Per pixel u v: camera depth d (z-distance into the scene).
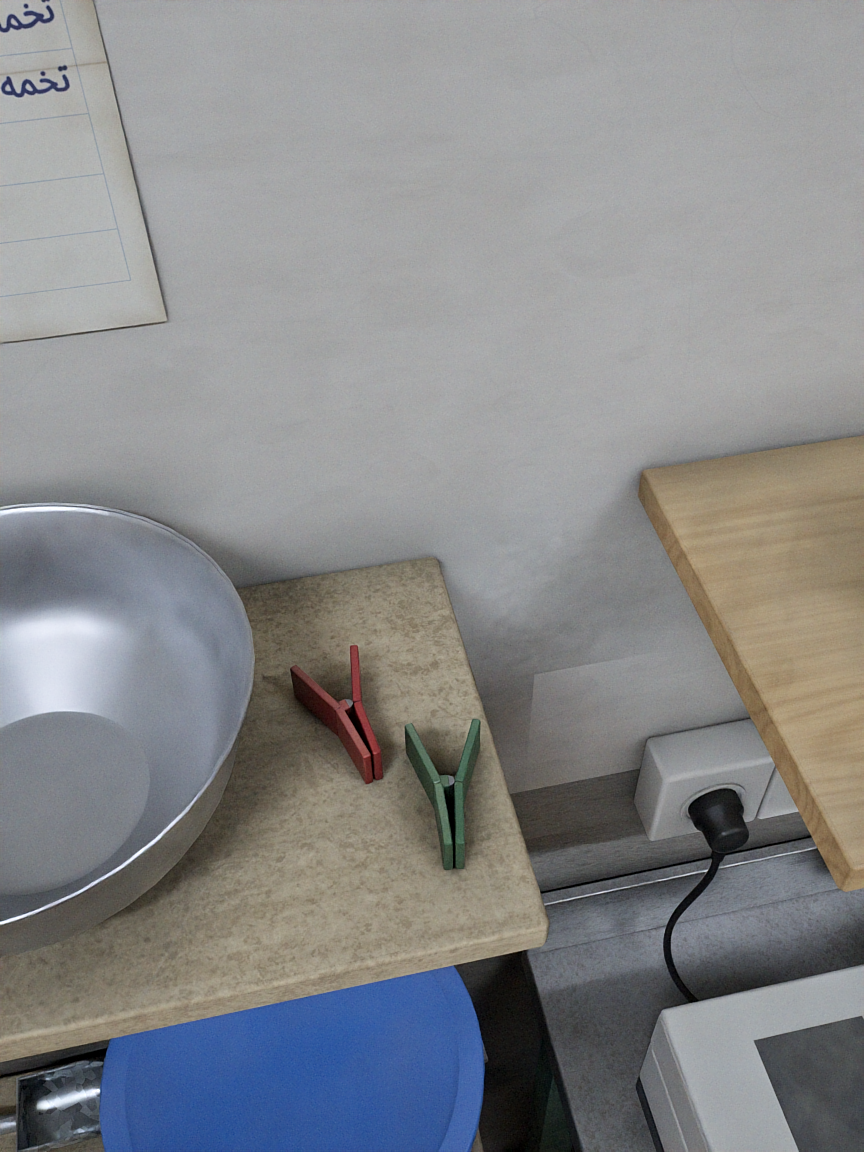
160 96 0.397
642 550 0.631
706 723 0.780
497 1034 1.125
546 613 0.654
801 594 0.517
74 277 0.437
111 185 0.414
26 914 0.365
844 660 0.489
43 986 0.435
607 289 0.497
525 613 0.650
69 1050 0.943
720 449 0.586
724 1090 0.732
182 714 0.502
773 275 0.511
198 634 0.504
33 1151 0.867
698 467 0.579
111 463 0.509
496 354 0.510
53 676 0.526
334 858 0.471
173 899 0.460
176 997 0.431
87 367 0.470
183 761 0.488
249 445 0.518
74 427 0.491
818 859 0.940
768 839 0.933
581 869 0.901
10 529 0.506
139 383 0.481
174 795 0.478
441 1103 0.685
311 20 0.389
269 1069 0.701
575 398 0.539
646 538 0.625
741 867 0.920
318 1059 0.704
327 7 0.387
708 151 0.458
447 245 0.464
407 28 0.398
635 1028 0.914
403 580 0.582
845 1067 0.741
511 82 0.420
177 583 0.500
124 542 0.505
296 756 0.507
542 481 0.575
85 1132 0.870
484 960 0.989
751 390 0.560
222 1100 0.688
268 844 0.477
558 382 0.530
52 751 0.508
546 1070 1.073
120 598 0.523
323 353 0.490
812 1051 0.748
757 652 0.493
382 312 0.481
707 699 0.758
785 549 0.537
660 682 0.731
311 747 0.511
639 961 0.953
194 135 0.409
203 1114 0.683
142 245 0.434
